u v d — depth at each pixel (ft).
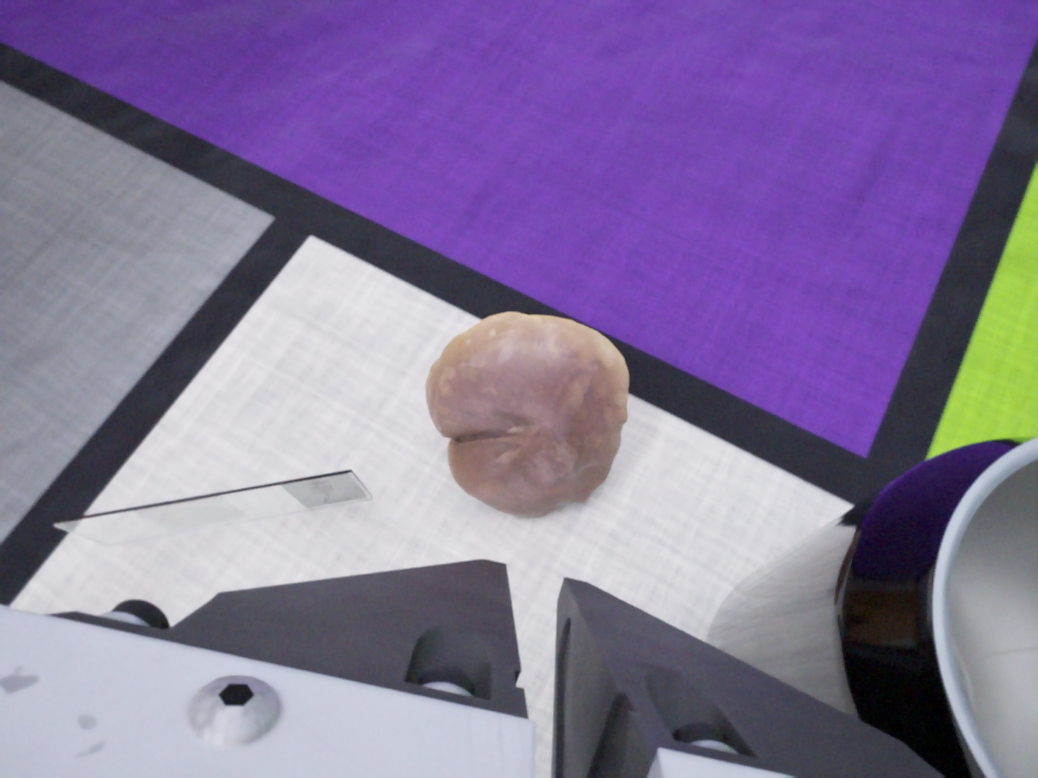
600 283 0.788
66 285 0.805
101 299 0.796
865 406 0.723
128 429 0.734
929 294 0.772
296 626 0.229
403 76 0.915
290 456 0.718
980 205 0.815
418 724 0.178
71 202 0.850
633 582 0.662
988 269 0.782
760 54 0.914
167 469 0.716
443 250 0.810
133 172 0.865
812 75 0.898
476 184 0.845
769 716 0.248
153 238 0.827
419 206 0.835
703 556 0.669
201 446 0.725
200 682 0.174
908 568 0.311
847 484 0.692
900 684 0.297
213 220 0.834
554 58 0.921
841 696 0.323
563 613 0.378
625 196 0.833
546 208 0.829
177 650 0.182
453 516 0.690
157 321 0.783
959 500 0.315
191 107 0.904
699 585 0.659
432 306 0.782
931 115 0.868
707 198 0.829
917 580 0.304
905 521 0.328
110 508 0.702
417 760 0.168
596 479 0.654
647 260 0.798
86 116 0.902
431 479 0.705
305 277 0.801
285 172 0.859
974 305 0.765
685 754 0.189
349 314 0.781
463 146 0.868
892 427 0.714
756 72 0.902
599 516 0.686
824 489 0.691
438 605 0.289
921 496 0.334
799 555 0.442
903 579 0.310
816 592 0.368
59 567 0.681
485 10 0.958
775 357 0.747
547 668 0.634
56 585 0.674
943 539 0.288
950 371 0.736
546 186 0.841
